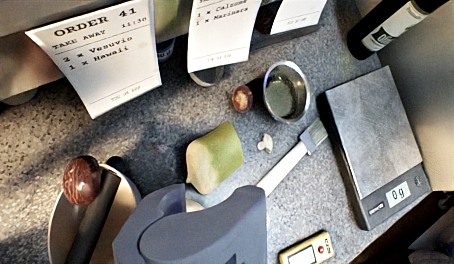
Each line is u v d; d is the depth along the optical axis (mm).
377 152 493
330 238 474
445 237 1328
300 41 534
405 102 553
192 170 364
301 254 435
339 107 488
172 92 445
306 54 532
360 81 512
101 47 192
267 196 457
